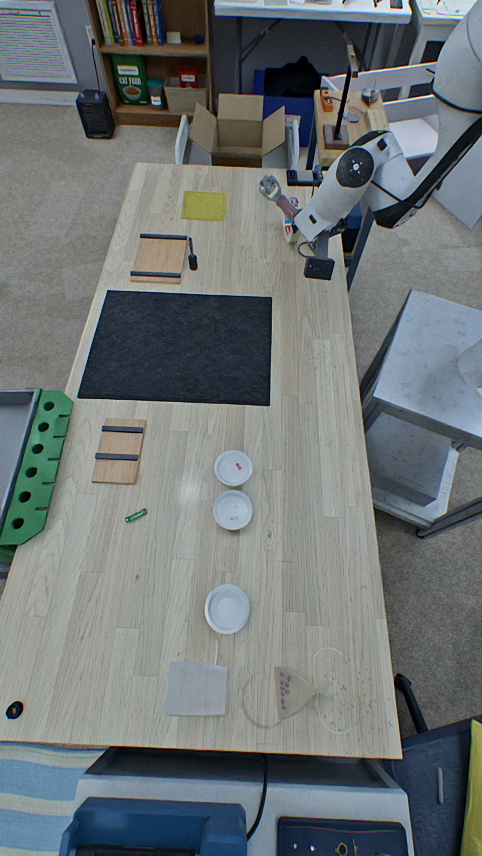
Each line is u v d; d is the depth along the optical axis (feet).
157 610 2.189
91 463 2.598
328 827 1.774
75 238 7.394
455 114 1.929
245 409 2.820
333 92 5.145
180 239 3.626
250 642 2.124
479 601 4.531
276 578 2.281
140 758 2.242
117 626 2.147
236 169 4.257
